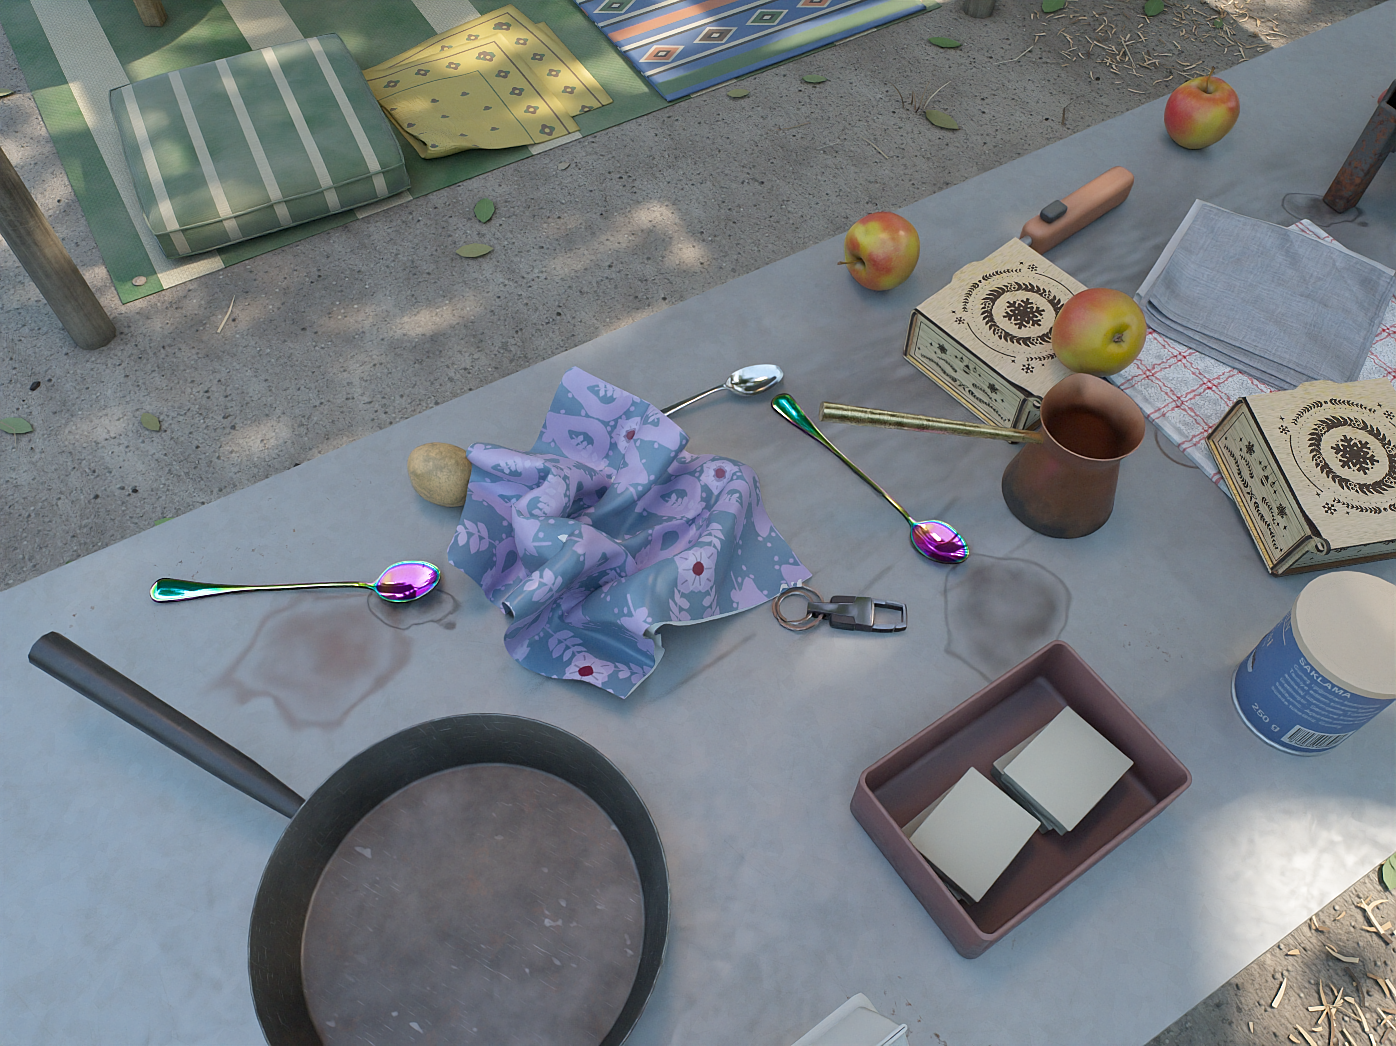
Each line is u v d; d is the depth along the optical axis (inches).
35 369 71.87
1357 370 33.23
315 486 30.71
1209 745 26.82
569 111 87.14
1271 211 37.54
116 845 25.13
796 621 28.34
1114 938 24.30
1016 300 31.94
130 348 73.02
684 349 33.72
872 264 33.57
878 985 23.69
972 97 89.11
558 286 76.82
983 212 37.32
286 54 84.67
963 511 30.54
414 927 24.08
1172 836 25.57
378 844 25.07
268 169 77.36
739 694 27.40
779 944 24.13
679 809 25.77
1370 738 26.98
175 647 27.91
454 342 73.89
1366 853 25.41
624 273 77.71
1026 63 91.77
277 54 84.74
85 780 25.97
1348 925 53.53
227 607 28.57
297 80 82.81
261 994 21.97
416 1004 23.22
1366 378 33.21
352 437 69.24
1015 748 26.05
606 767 24.66
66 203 80.79
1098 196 36.13
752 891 24.75
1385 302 34.77
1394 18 43.97
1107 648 28.25
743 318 34.46
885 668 27.85
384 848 25.02
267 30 92.75
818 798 25.96
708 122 86.86
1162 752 24.77
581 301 76.22
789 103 88.22
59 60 90.09
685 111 87.68
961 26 94.47
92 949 23.88
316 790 24.07
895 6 95.24
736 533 28.67
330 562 29.36
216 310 75.06
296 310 75.17
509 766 26.13
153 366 72.18
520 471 28.00
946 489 30.94
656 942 22.97
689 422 32.15
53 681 27.35
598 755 24.64
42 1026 23.03
